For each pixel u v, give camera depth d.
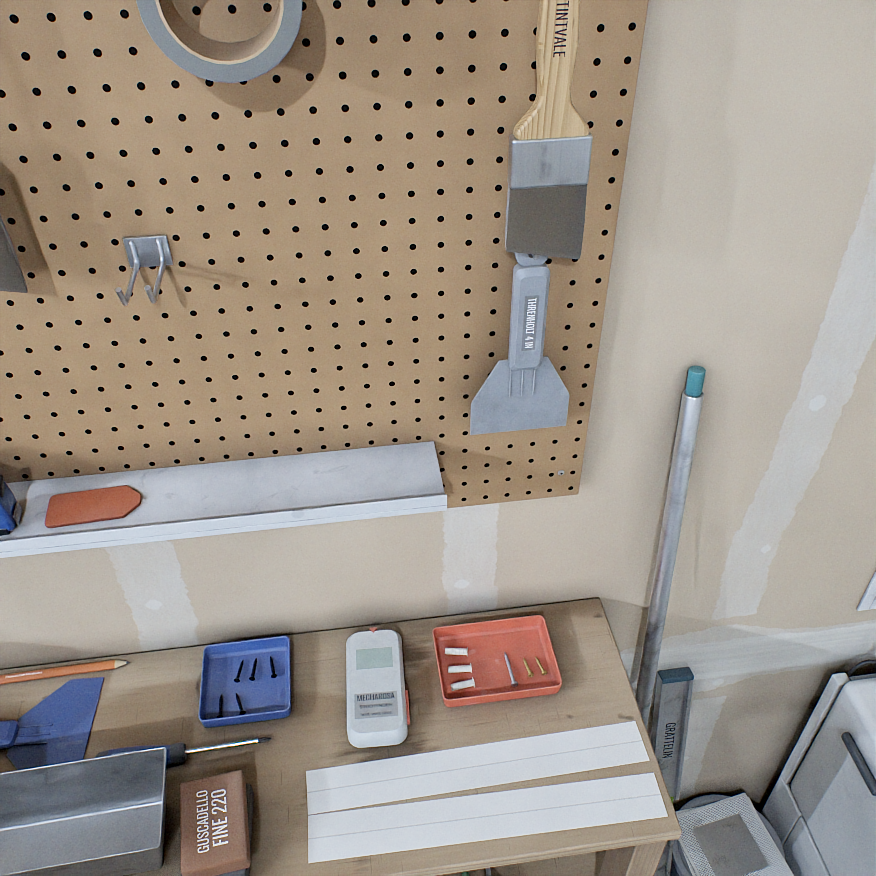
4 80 0.635
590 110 0.714
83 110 0.657
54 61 0.632
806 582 1.244
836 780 1.394
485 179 0.740
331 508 0.837
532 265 0.760
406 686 1.088
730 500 1.101
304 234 0.750
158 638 1.119
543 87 0.626
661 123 0.754
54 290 0.751
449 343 0.848
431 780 0.994
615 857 1.083
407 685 1.089
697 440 1.020
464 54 0.670
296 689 1.085
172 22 0.565
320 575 1.083
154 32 0.553
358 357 0.844
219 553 1.031
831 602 1.288
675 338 0.914
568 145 0.654
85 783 0.941
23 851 0.935
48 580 1.019
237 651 1.122
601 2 0.659
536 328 0.795
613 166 0.749
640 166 0.778
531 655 1.119
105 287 0.756
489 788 0.987
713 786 1.645
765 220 0.834
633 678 1.349
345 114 0.687
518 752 1.020
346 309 0.806
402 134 0.704
